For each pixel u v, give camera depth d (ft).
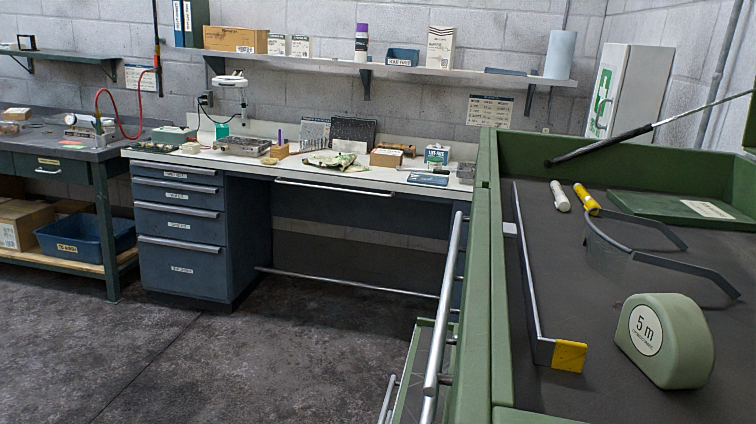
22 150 8.849
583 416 1.214
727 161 3.036
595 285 1.871
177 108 10.513
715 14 4.247
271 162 8.256
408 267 10.590
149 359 8.147
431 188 7.715
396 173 8.362
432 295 9.580
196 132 9.413
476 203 1.818
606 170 3.195
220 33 9.009
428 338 3.782
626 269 2.022
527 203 2.738
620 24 7.313
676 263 1.808
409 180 7.910
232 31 8.957
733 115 3.717
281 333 9.066
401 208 10.026
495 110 9.211
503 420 0.803
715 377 1.394
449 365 3.354
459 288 8.195
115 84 10.634
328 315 9.727
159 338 8.687
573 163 3.223
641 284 1.905
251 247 9.939
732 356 1.495
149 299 9.836
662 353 1.306
